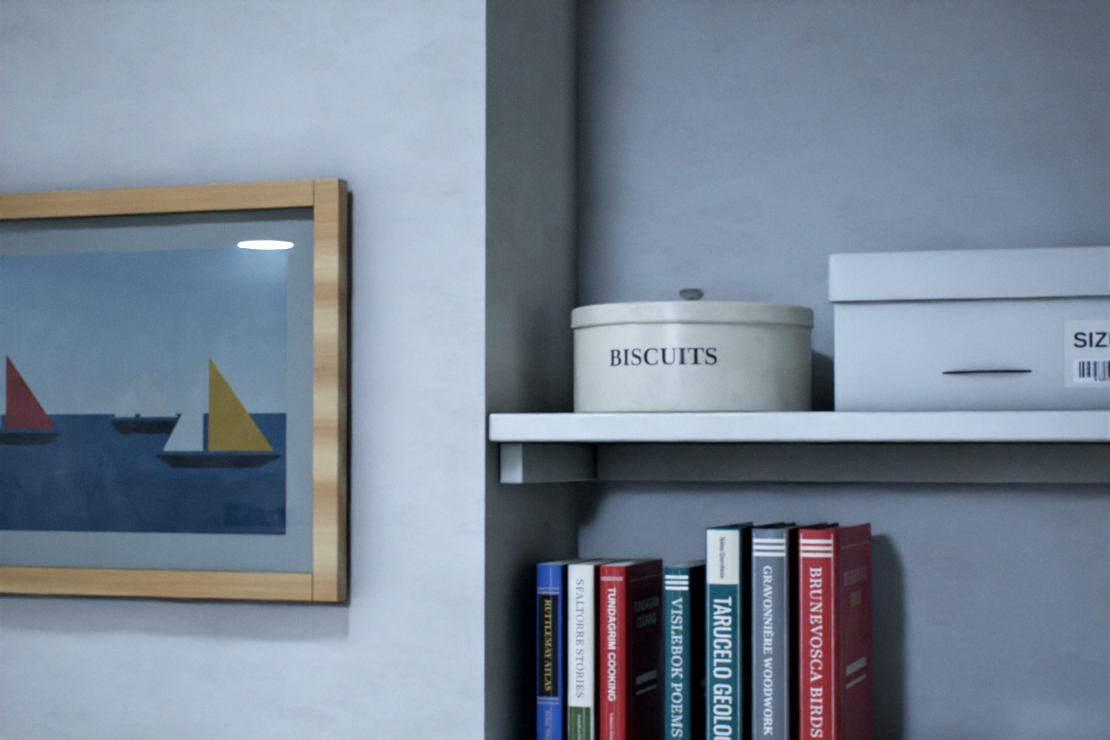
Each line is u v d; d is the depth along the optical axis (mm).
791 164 1756
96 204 1673
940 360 1487
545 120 1734
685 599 1582
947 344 1486
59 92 1723
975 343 1480
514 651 1643
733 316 1555
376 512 1612
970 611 1691
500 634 1613
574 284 1805
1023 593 1678
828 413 1500
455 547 1588
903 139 1725
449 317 1598
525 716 1667
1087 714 1657
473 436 1587
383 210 1620
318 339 1603
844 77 1743
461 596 1585
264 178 1656
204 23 1679
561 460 1699
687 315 1552
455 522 1589
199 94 1678
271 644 1638
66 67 1721
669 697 1583
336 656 1618
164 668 1669
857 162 1737
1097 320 1455
